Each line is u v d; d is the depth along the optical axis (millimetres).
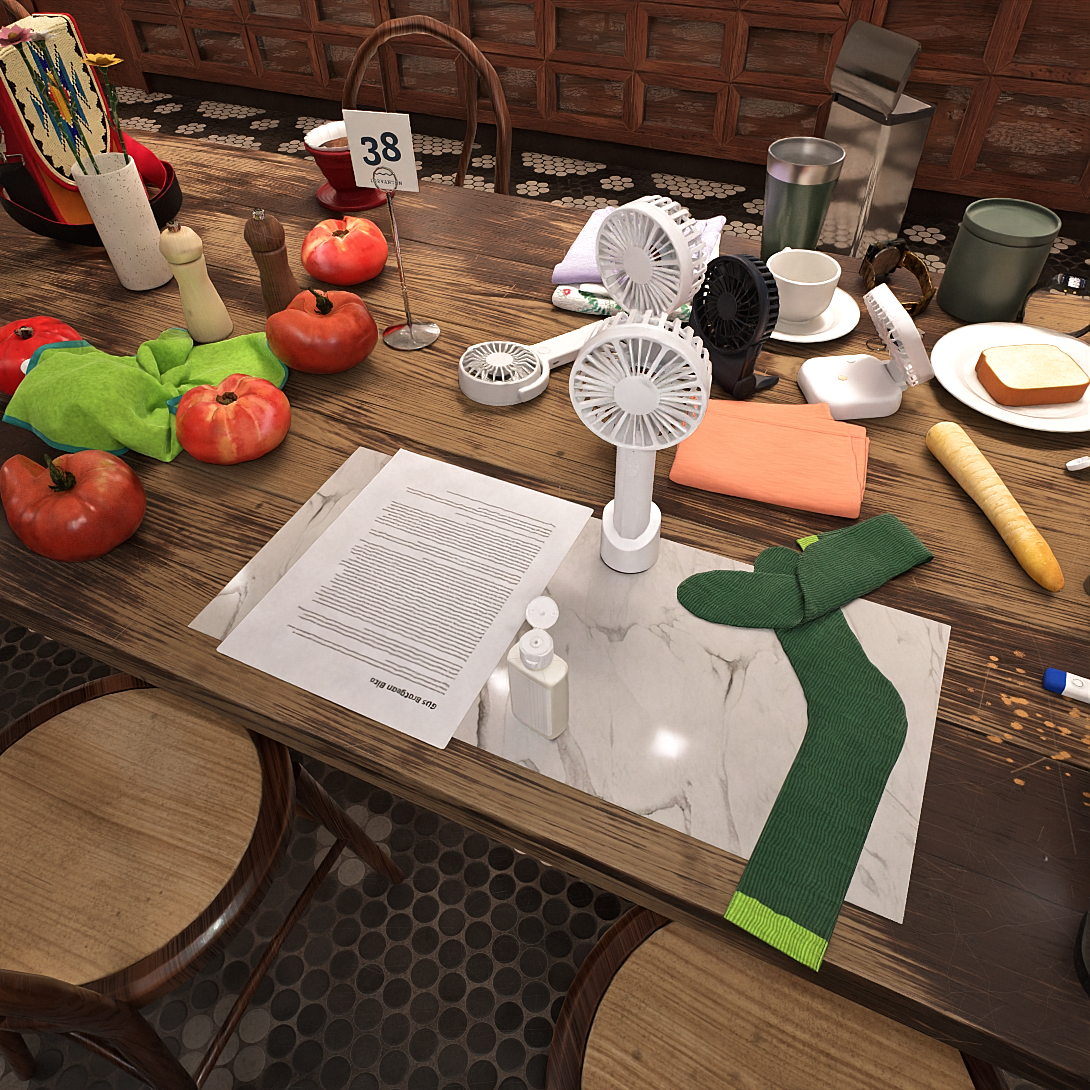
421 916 1257
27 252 1164
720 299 853
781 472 776
